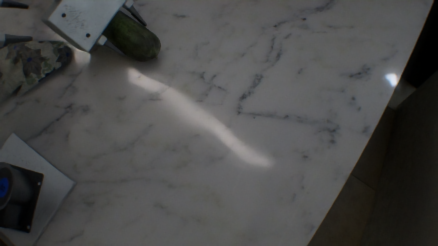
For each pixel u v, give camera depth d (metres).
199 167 0.621
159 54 0.672
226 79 0.658
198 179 0.616
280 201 0.605
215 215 0.601
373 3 0.696
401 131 1.359
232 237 0.592
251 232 0.593
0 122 0.645
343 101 0.645
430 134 1.081
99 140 0.634
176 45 0.675
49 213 0.593
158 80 0.659
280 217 0.599
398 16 0.689
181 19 0.689
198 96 0.651
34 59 0.639
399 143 1.340
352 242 1.378
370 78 0.656
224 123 0.638
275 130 0.634
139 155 0.627
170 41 0.678
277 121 0.638
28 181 0.588
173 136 0.634
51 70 0.652
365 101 0.645
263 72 0.660
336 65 0.662
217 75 0.660
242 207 0.604
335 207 1.414
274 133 0.633
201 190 0.611
